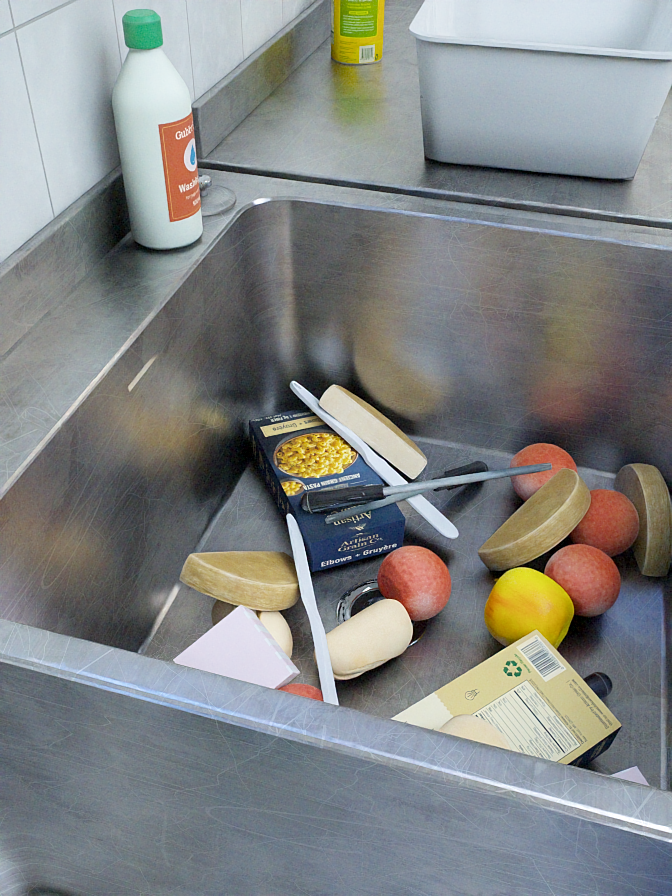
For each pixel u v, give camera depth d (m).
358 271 0.949
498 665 0.729
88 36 0.737
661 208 0.904
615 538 0.878
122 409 0.713
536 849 0.436
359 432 0.981
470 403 1.009
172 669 0.468
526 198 0.920
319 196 0.920
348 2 1.205
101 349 0.698
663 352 0.906
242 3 1.034
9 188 0.672
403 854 0.475
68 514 0.657
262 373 1.029
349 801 0.459
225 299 0.890
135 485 0.758
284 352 1.032
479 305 0.933
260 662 0.698
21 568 0.607
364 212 0.907
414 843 0.466
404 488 0.851
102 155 0.794
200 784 0.493
